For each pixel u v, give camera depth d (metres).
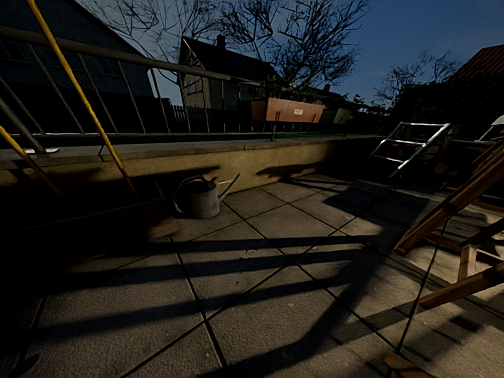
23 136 0.579
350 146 2.060
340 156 2.058
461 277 0.468
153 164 0.806
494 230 0.546
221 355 0.400
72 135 0.651
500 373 0.392
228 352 0.405
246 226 0.881
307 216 1.004
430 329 0.471
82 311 0.472
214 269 0.623
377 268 0.663
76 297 0.507
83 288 0.534
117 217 0.575
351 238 0.830
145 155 0.742
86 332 0.428
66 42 0.519
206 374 0.368
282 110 0.970
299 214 1.021
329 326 0.467
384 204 1.206
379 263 0.688
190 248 0.717
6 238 0.434
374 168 2.199
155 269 0.611
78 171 0.655
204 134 0.962
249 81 0.929
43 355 0.384
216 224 0.886
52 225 0.477
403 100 2.589
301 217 0.990
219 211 1.010
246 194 1.255
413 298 0.554
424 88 2.358
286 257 0.695
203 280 0.580
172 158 0.844
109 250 0.631
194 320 0.465
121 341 0.415
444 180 1.837
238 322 0.465
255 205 1.101
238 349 0.411
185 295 0.528
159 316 0.470
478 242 0.585
